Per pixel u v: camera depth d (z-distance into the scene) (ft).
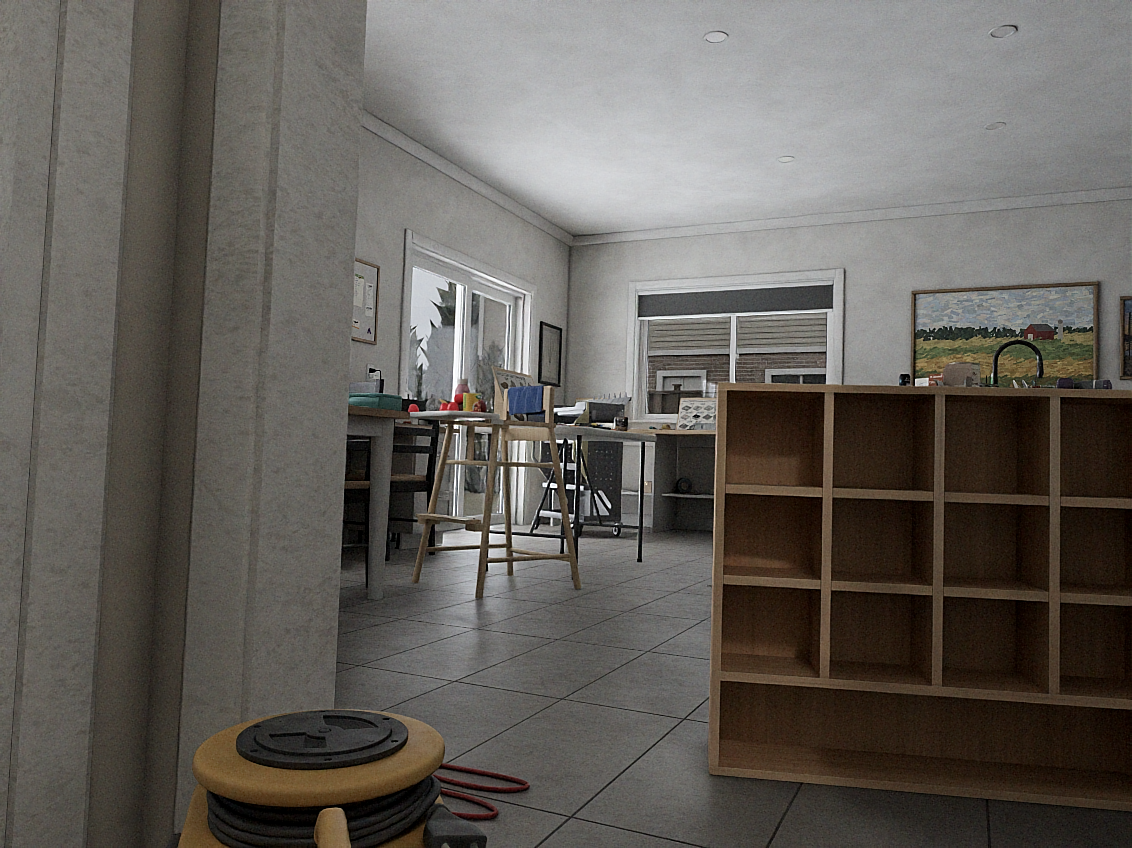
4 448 2.467
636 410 26.203
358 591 11.692
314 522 2.970
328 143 3.019
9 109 2.512
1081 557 5.445
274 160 2.809
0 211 2.500
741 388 5.304
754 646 5.721
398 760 1.728
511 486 24.643
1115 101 16.094
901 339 22.907
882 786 5.047
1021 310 21.707
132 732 2.851
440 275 21.058
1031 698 4.951
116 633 2.795
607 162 20.275
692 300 25.523
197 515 2.789
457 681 7.166
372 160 18.219
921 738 5.529
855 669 5.390
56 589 2.562
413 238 19.509
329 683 3.047
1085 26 13.460
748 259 24.803
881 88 15.876
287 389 2.847
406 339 19.300
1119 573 5.406
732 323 25.251
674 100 16.700
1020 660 5.385
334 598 3.067
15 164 2.489
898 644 5.583
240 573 2.724
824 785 5.083
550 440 12.554
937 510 5.088
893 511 5.634
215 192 2.845
